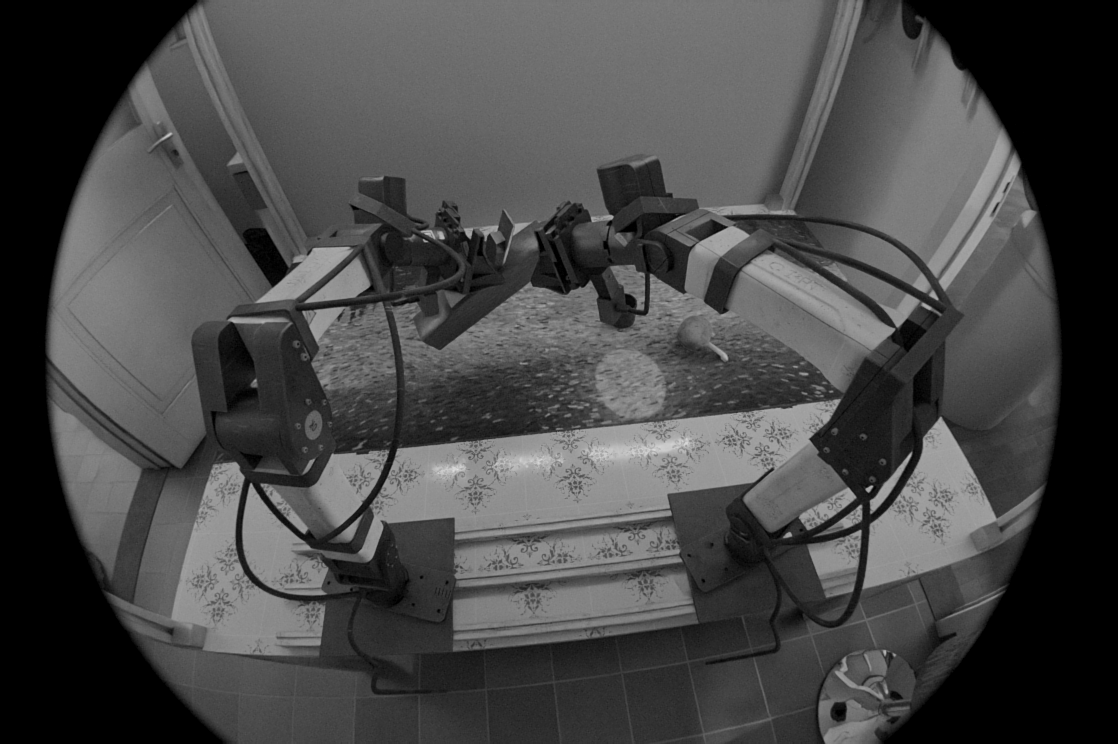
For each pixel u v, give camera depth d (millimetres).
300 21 784
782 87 988
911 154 1171
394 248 541
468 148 1052
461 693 1189
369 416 851
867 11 1174
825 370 344
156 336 1477
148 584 1365
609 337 954
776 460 759
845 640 1211
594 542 688
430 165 1075
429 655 1256
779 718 1099
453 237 616
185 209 1496
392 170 1073
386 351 955
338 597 532
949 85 961
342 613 607
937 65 978
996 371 1403
